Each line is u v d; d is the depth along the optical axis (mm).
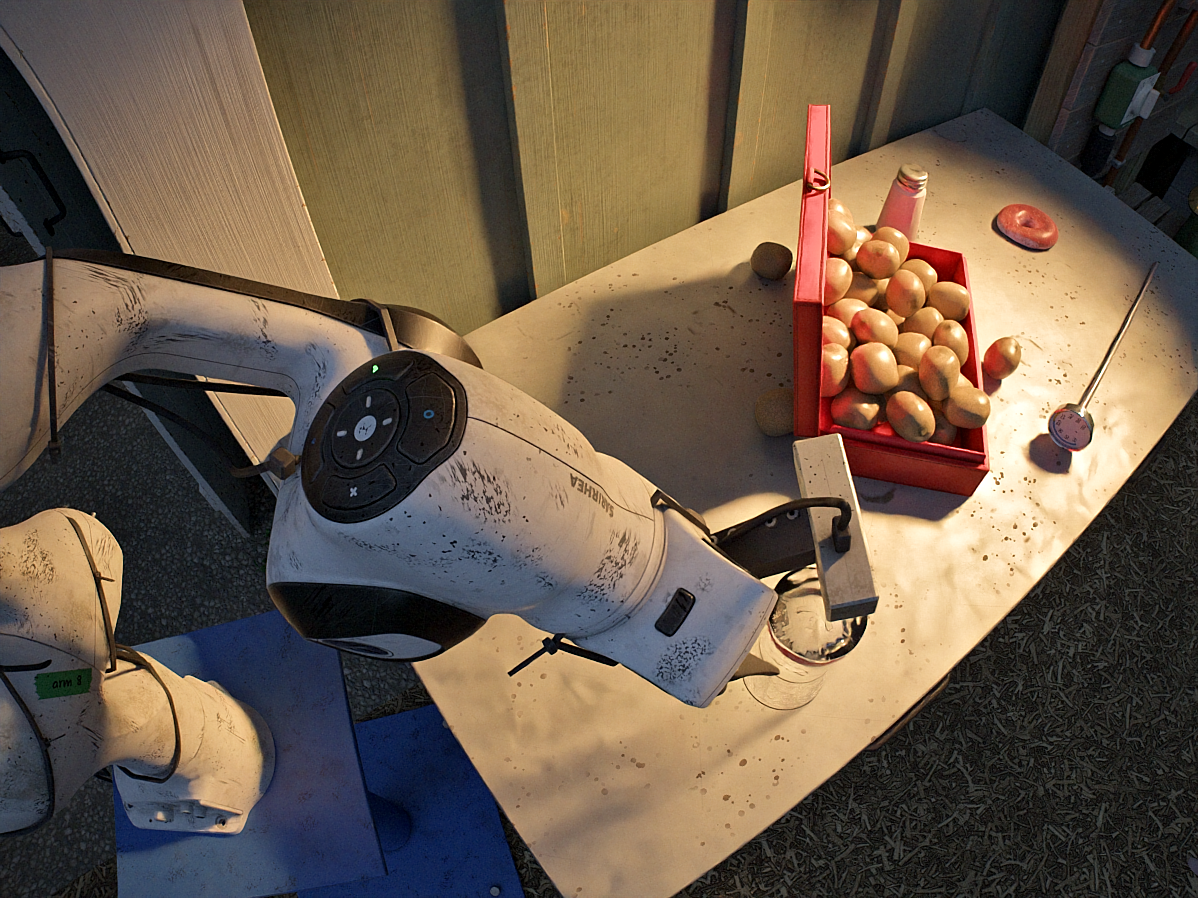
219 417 1642
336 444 257
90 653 456
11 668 393
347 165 631
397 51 576
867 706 598
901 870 1225
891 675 612
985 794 1297
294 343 341
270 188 571
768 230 944
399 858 1246
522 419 270
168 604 1550
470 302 857
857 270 792
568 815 552
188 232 546
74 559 464
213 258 580
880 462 701
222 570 1606
